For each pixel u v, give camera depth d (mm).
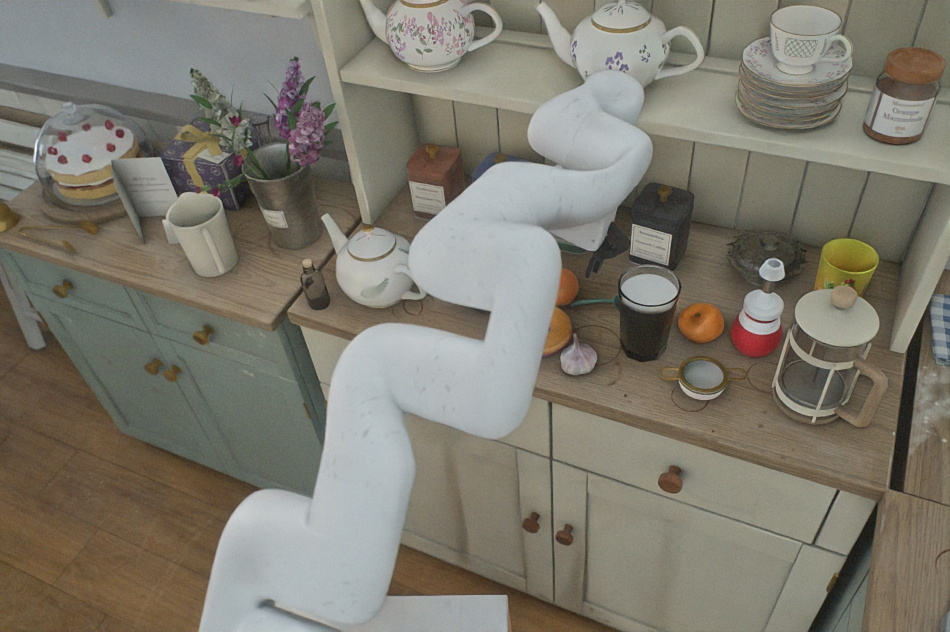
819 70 1066
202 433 2014
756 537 1304
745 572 1406
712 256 1422
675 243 1353
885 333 1264
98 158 1693
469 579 1988
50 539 2176
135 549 2131
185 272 1566
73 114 2065
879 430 1140
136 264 1597
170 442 2171
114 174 1585
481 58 1316
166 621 1982
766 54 1101
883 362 1224
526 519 1553
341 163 1754
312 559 680
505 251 690
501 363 681
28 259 1759
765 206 1403
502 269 687
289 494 739
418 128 1627
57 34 1940
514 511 1621
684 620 1631
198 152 1640
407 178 1653
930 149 1042
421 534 1906
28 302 2599
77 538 2171
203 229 1455
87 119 2054
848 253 1256
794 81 1045
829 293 1086
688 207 1336
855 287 1211
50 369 2627
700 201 1455
